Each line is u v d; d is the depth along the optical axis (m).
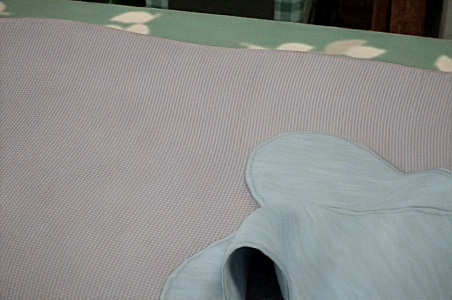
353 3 2.452
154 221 0.508
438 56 0.619
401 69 0.605
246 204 0.518
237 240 0.446
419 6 1.910
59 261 0.487
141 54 0.614
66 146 0.550
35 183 0.528
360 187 0.525
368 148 0.549
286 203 0.496
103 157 0.544
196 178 0.533
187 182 0.530
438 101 0.584
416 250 0.466
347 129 0.563
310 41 0.628
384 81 0.597
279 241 0.476
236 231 0.501
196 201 0.520
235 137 0.558
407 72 0.603
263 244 0.445
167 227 0.505
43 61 0.607
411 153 0.550
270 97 0.584
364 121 0.569
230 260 0.446
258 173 0.532
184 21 0.643
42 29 0.633
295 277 0.475
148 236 0.500
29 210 0.513
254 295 0.473
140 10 0.652
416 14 1.920
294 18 1.990
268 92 0.587
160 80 0.595
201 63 0.607
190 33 0.633
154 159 0.543
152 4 2.032
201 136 0.558
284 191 0.522
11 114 0.570
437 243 0.469
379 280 0.457
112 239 0.498
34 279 0.478
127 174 0.534
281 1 1.972
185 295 0.469
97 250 0.493
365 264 0.464
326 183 0.527
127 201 0.518
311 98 0.582
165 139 0.556
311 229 0.491
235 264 0.456
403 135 0.561
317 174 0.532
